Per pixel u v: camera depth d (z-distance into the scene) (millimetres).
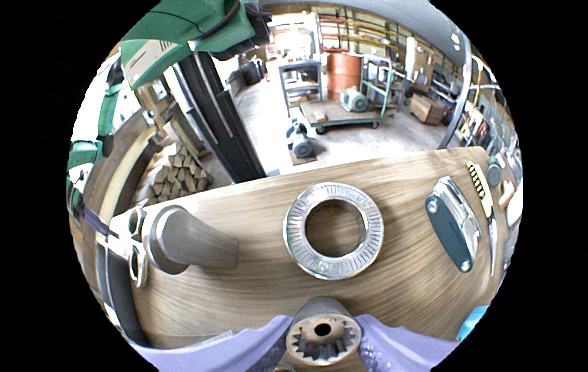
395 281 65
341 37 3772
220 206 122
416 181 106
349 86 1482
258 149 1517
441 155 119
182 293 72
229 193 129
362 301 63
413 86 1488
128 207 498
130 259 72
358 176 120
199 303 69
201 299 71
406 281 62
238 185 133
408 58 1125
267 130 1723
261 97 2633
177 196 809
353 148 1336
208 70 283
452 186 69
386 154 1240
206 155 1662
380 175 117
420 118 1526
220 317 63
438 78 4201
